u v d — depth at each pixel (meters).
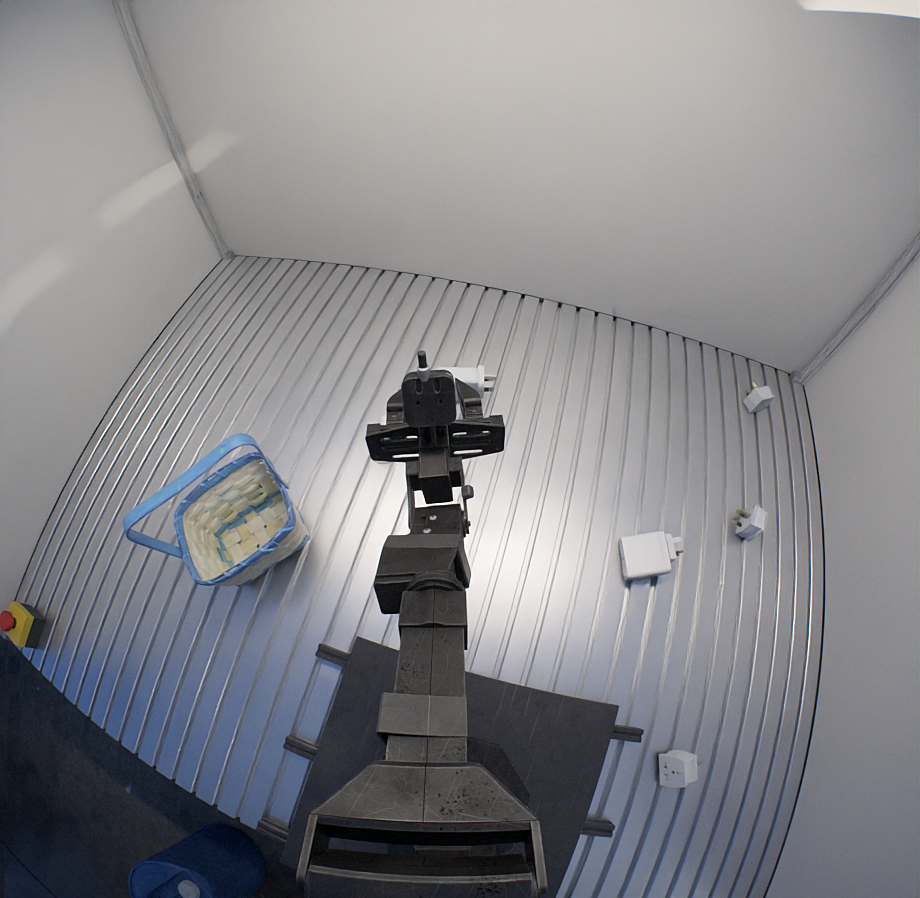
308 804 0.422
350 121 0.598
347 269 0.928
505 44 0.426
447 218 0.751
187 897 0.540
